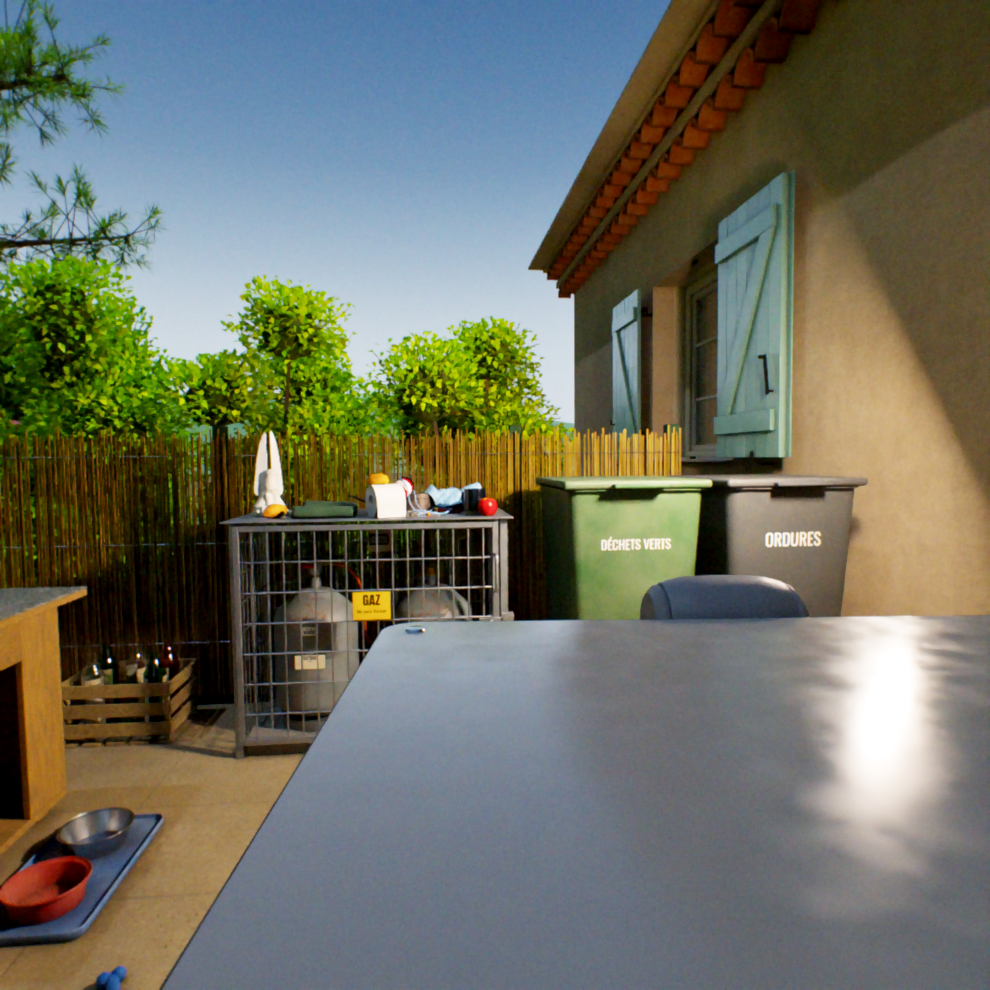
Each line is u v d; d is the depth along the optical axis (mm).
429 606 2293
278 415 2984
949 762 208
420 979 123
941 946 129
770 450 2801
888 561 2235
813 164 2624
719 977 123
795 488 2158
